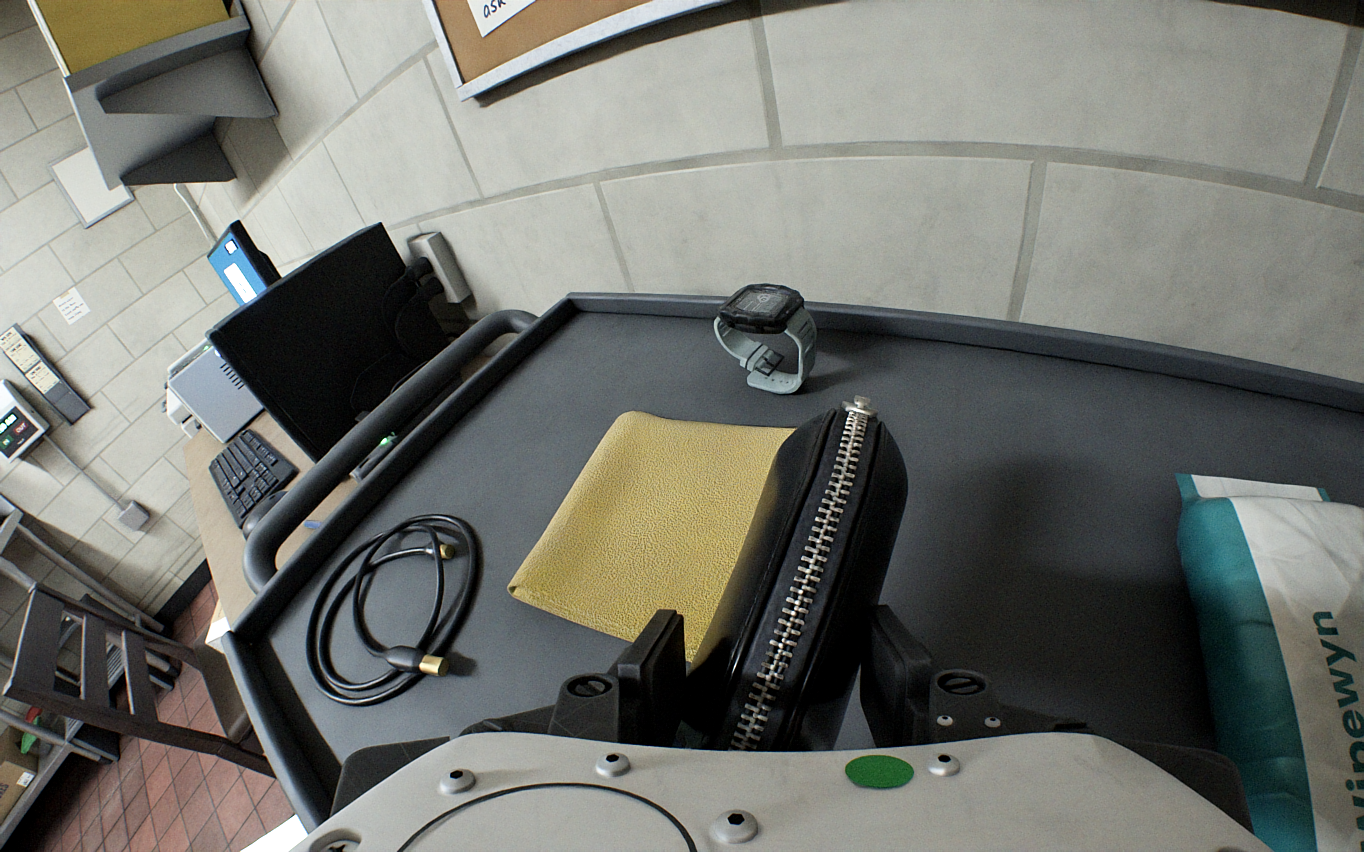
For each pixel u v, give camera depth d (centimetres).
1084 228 25.8
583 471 28.2
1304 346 19.6
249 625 22.5
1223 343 23.9
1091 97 20.2
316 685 19.7
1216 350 24.6
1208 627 11.2
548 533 24.6
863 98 27.9
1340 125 11.3
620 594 21.4
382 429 36.6
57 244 82.9
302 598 25.6
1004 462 22.6
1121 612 14.8
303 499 30.6
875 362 31.6
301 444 52.0
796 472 12.4
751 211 38.6
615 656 19.7
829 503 11.0
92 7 25.4
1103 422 22.5
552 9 30.4
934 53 23.5
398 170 56.0
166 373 131.0
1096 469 20.4
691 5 26.3
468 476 32.0
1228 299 22.0
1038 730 5.6
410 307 64.4
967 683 7.0
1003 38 20.8
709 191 39.0
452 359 42.4
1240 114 15.2
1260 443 17.4
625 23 29.0
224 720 55.2
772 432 27.9
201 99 46.9
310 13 40.6
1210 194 19.2
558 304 46.8
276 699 19.5
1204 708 10.6
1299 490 12.7
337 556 28.2
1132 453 20.3
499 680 19.5
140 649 55.0
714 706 9.4
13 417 72.6
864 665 10.8
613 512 25.6
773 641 9.4
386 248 58.8
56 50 23.9
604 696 7.6
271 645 22.7
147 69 35.7
